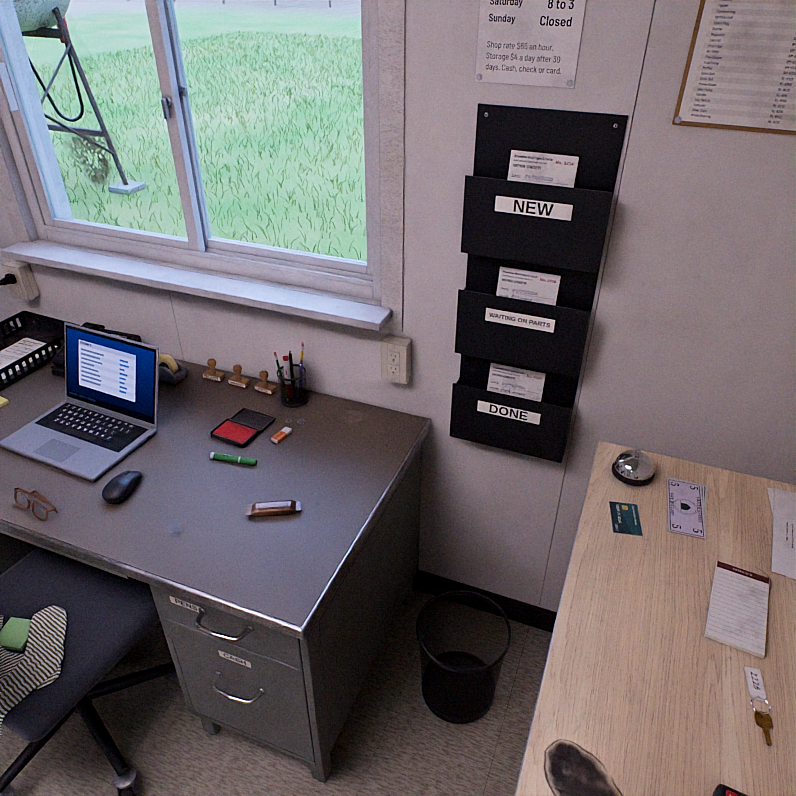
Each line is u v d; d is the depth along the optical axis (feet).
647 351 4.918
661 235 4.448
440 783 5.666
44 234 6.772
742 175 4.085
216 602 4.308
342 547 4.684
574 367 4.965
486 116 4.444
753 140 3.967
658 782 2.807
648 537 3.988
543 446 5.454
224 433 5.704
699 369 4.842
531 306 4.834
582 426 5.472
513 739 5.989
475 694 5.808
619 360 5.039
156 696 6.305
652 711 3.070
